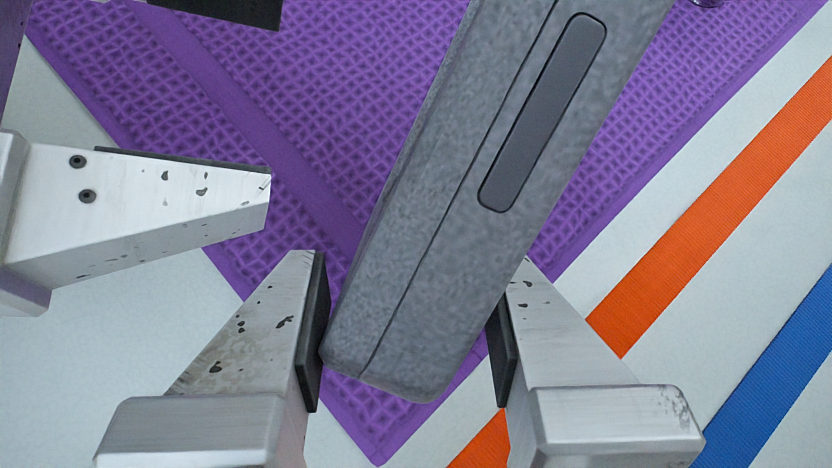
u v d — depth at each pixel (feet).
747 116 0.957
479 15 0.255
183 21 0.849
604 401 0.270
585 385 0.290
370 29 0.893
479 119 0.265
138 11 0.843
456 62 0.263
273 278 0.354
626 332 0.797
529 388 0.287
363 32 0.889
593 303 0.813
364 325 0.306
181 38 0.840
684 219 0.867
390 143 0.836
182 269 0.745
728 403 0.787
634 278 0.825
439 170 0.274
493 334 0.361
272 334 0.314
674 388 0.277
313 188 0.797
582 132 0.268
